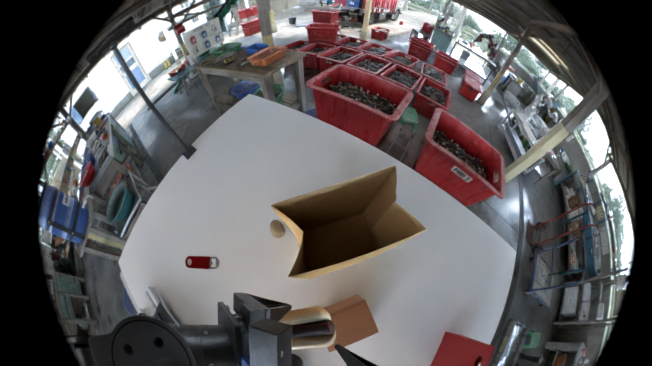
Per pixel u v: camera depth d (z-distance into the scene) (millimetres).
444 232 524
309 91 2071
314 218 403
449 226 532
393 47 3096
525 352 968
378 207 376
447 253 500
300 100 1550
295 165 571
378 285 459
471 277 474
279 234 453
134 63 1694
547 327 1047
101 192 638
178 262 428
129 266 381
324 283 454
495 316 421
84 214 347
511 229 1572
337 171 572
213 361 101
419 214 540
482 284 466
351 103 867
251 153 581
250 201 518
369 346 397
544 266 1227
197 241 460
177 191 512
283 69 2312
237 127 625
